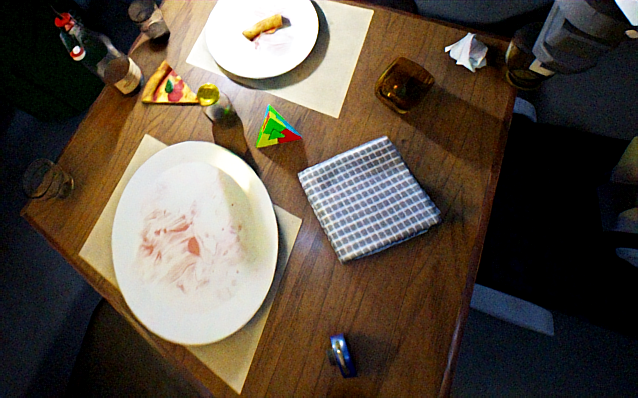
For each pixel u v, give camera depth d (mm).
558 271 957
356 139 749
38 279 1513
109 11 2214
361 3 907
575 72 475
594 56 455
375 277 626
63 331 1384
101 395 879
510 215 1027
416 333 576
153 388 854
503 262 957
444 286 594
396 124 741
